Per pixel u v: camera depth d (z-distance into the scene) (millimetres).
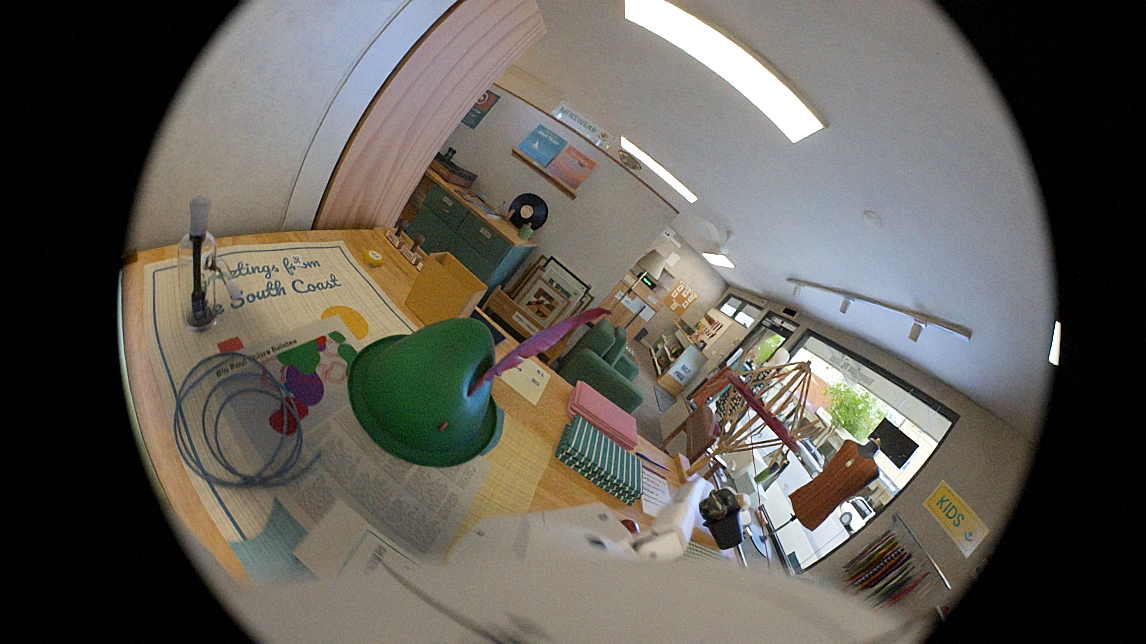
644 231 2112
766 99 911
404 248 567
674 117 1786
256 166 180
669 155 2544
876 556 544
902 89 285
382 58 256
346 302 348
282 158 224
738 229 2859
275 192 250
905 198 621
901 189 614
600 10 991
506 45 458
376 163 453
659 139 2355
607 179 2039
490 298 1825
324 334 275
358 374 280
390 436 258
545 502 347
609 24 1097
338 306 328
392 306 435
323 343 266
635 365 2360
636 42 1158
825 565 922
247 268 196
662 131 2154
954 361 703
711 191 2569
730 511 499
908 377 1256
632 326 4399
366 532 127
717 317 5439
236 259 180
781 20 453
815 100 696
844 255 1427
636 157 3324
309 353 237
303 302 271
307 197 332
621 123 2594
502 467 352
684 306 6099
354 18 144
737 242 3246
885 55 242
